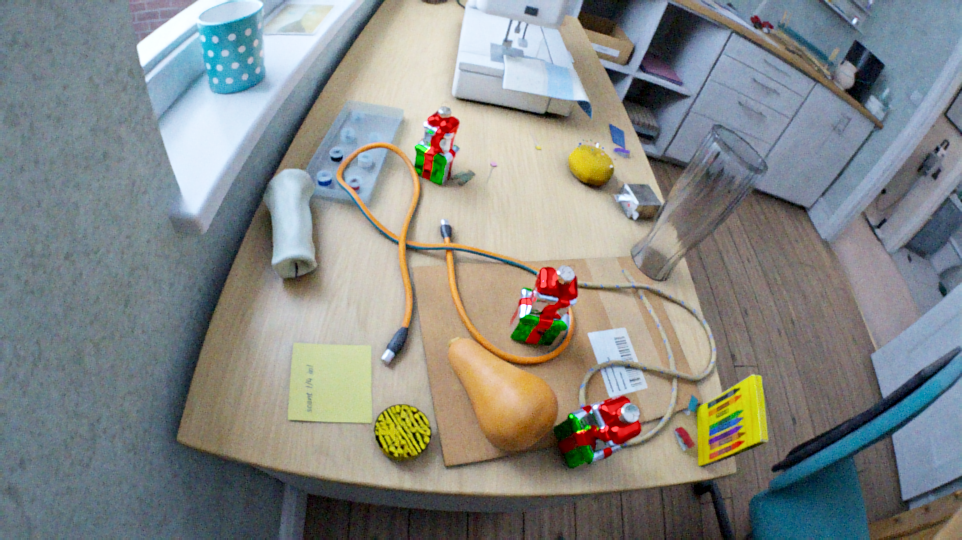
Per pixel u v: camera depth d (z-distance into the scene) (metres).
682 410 0.400
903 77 1.375
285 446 0.303
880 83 1.577
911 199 2.200
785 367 1.412
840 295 1.836
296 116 0.597
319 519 0.825
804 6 1.619
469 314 0.420
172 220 0.296
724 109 1.759
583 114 0.735
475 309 0.425
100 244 0.201
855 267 2.092
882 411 0.440
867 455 1.183
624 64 1.677
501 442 0.306
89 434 0.180
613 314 0.457
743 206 2.072
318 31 0.535
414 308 0.416
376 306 0.408
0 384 0.101
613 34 1.796
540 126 0.672
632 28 1.668
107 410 0.206
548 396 0.315
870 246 2.388
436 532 0.871
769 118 1.757
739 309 1.556
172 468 0.297
